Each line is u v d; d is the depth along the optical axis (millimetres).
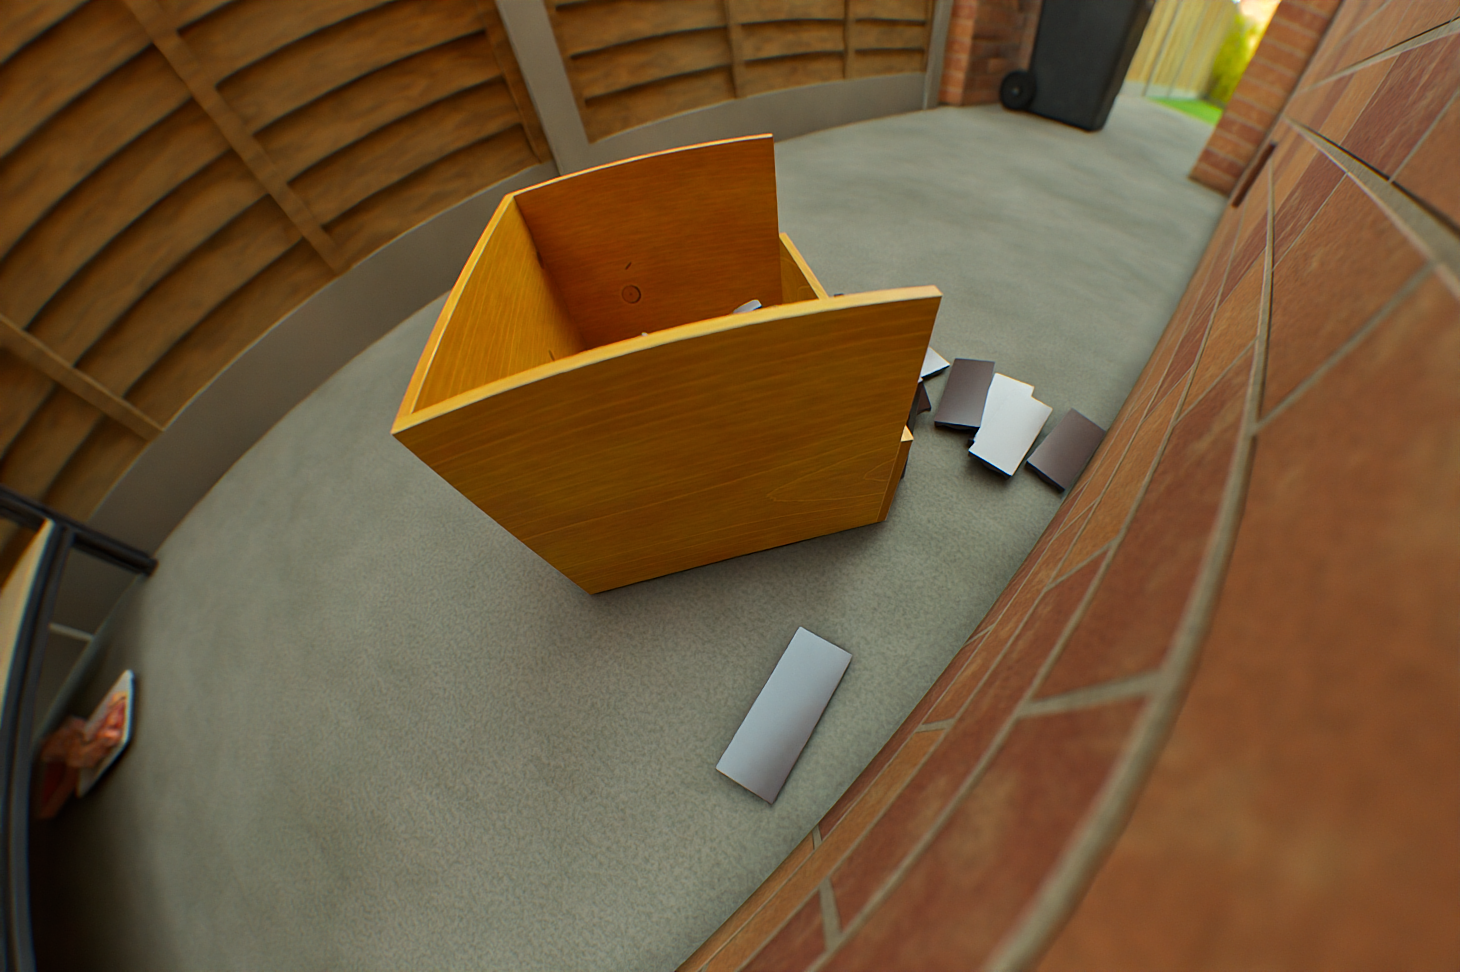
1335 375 65
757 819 328
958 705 229
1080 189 903
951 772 158
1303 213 136
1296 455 70
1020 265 672
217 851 304
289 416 652
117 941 230
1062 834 72
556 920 296
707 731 360
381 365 674
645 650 394
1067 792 81
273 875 299
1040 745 109
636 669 386
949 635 383
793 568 422
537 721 369
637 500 300
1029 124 1296
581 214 391
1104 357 549
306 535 496
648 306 525
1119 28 882
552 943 288
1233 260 291
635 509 310
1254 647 56
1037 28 1069
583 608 416
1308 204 132
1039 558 334
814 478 333
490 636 409
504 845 323
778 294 558
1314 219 116
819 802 331
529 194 353
